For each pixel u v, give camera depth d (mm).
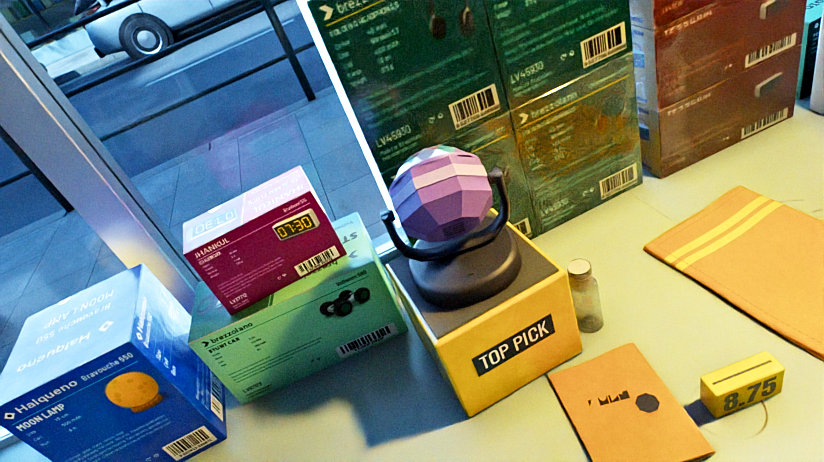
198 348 657
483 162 697
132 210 757
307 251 658
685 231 694
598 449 512
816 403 485
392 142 640
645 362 565
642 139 804
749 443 478
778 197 696
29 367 597
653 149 788
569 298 554
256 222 615
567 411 555
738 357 544
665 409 517
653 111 745
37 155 676
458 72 622
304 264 666
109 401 601
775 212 672
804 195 683
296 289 660
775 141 783
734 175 756
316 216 640
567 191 769
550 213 780
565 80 674
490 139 683
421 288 551
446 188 480
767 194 706
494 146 690
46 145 673
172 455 672
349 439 626
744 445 478
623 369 567
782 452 463
